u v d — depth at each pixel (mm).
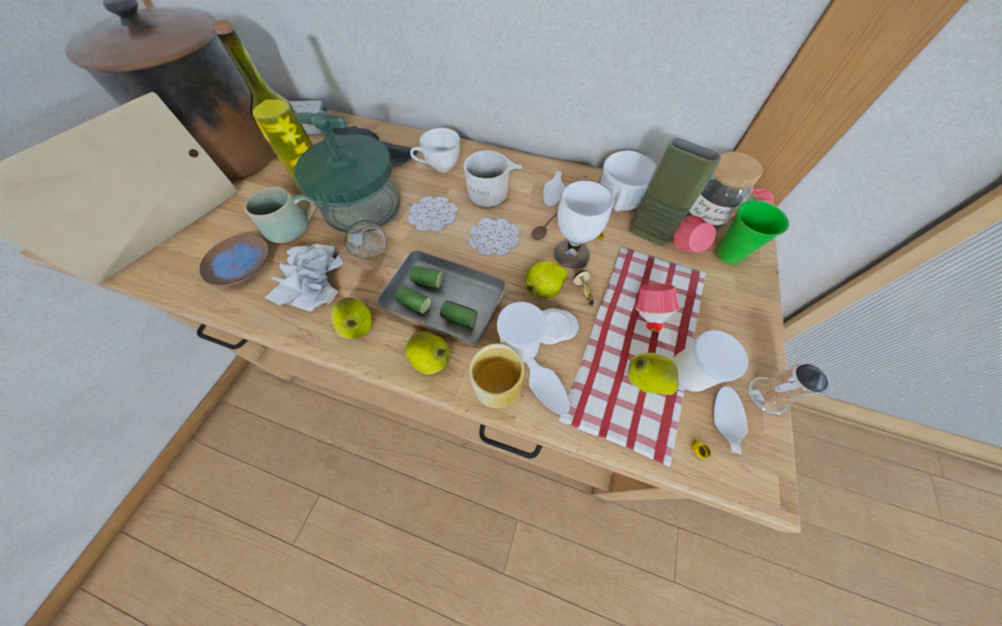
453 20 666
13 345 802
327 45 795
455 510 1174
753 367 564
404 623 1026
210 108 662
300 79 898
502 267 667
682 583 1074
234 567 1094
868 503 1185
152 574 1085
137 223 650
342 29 752
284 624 1025
